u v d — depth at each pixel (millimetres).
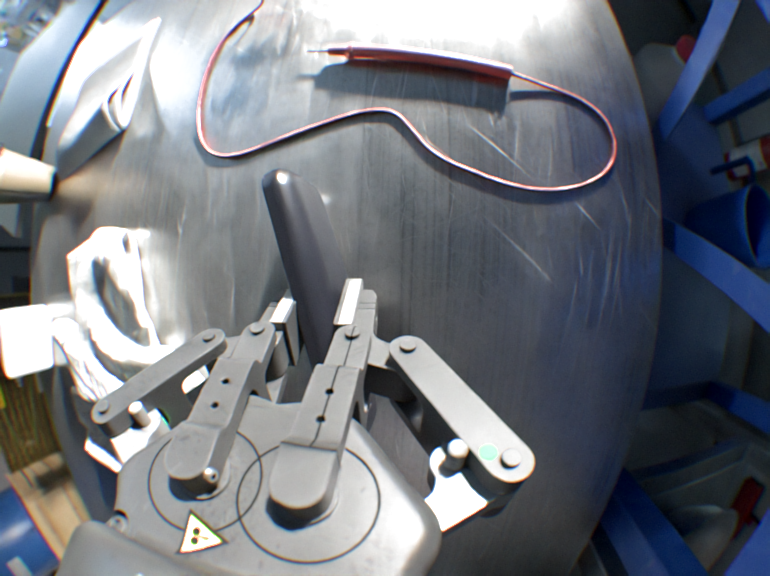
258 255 183
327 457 58
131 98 194
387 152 167
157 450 62
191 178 189
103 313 190
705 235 287
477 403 79
